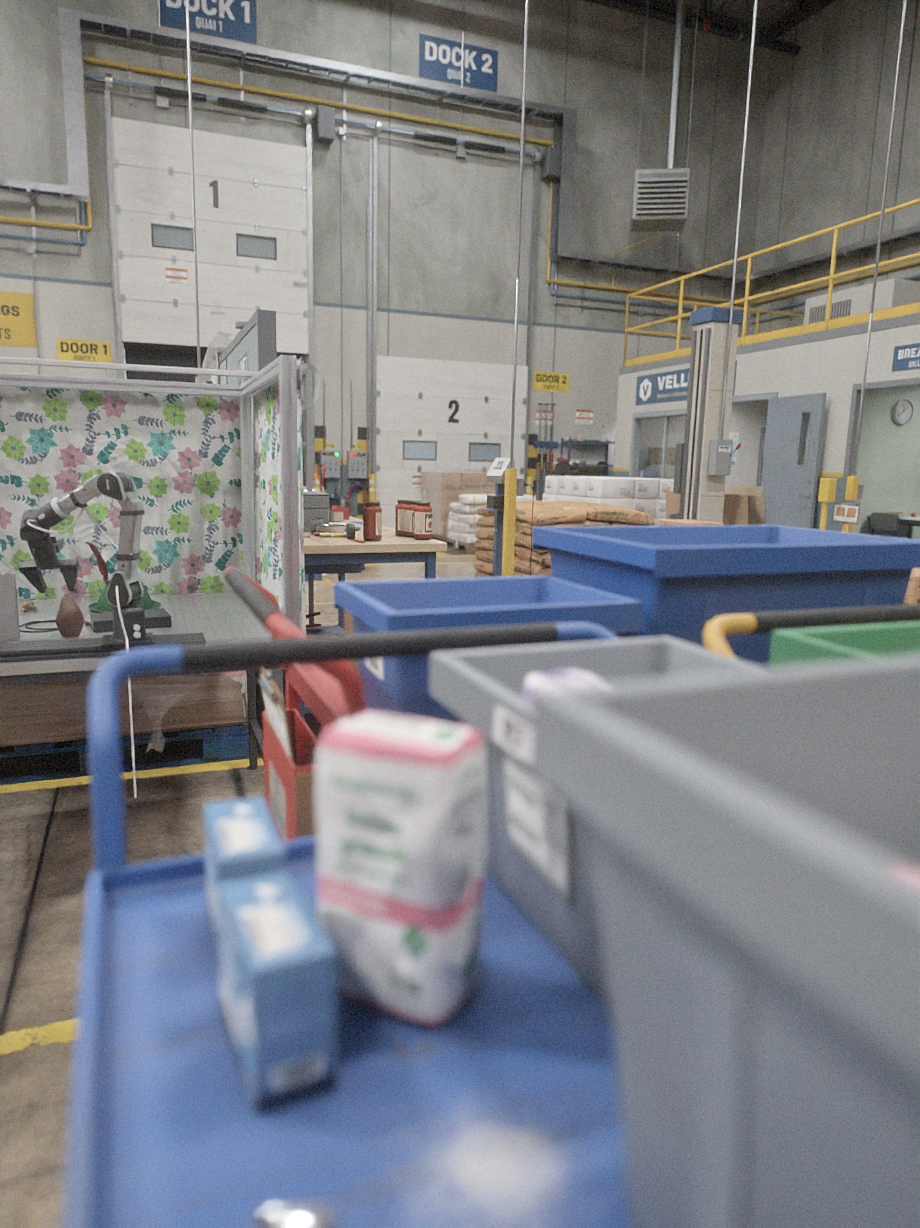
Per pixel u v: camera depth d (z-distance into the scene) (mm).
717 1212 353
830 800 484
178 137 11187
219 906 592
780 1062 302
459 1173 481
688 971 351
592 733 368
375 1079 554
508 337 13524
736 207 14622
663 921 364
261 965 505
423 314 12941
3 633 2274
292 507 2209
